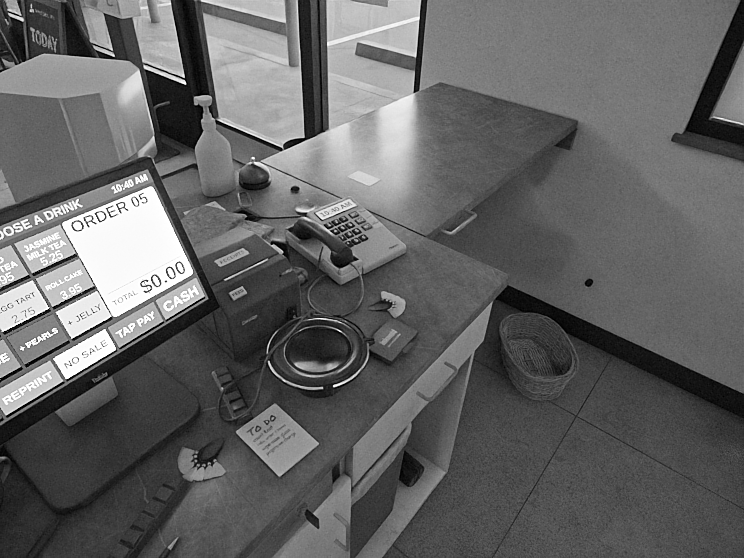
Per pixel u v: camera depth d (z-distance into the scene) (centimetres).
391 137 166.0
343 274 105.9
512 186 213.2
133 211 67.3
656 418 195.9
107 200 65.0
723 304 182.9
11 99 142.0
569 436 188.3
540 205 209.3
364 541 141.6
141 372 85.2
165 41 556.2
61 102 140.2
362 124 173.2
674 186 174.6
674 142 168.3
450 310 103.0
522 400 200.2
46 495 68.6
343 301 103.9
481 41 192.4
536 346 221.0
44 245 60.1
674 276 189.0
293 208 130.5
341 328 88.1
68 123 143.8
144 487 72.2
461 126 174.9
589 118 181.3
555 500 169.1
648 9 155.7
